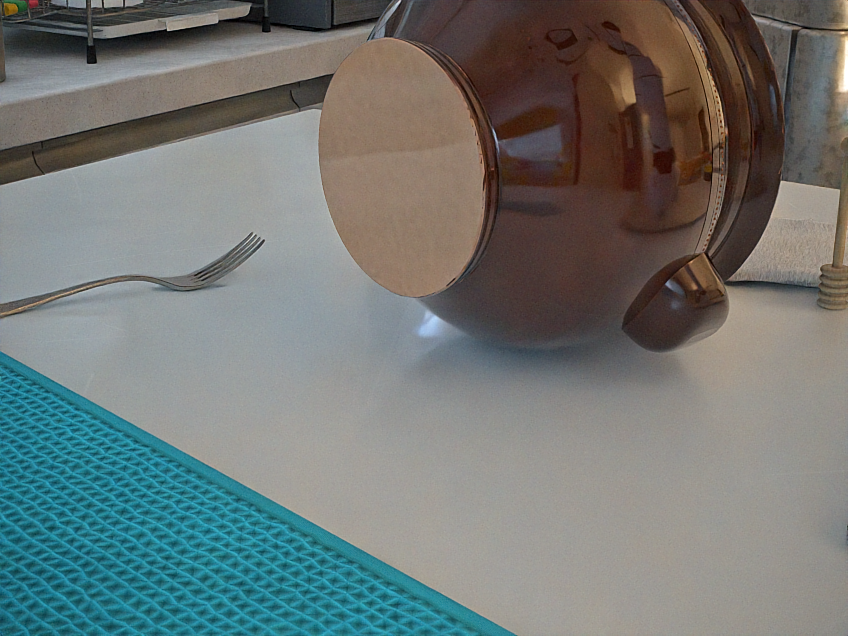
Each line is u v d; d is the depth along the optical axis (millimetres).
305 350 832
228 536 610
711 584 586
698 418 749
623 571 595
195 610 553
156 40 1931
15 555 591
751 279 960
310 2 2026
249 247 952
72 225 1072
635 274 746
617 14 724
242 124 1889
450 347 842
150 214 1105
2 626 539
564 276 740
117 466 673
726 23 791
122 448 692
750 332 877
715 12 793
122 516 625
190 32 2007
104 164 1257
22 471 666
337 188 802
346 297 925
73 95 1592
